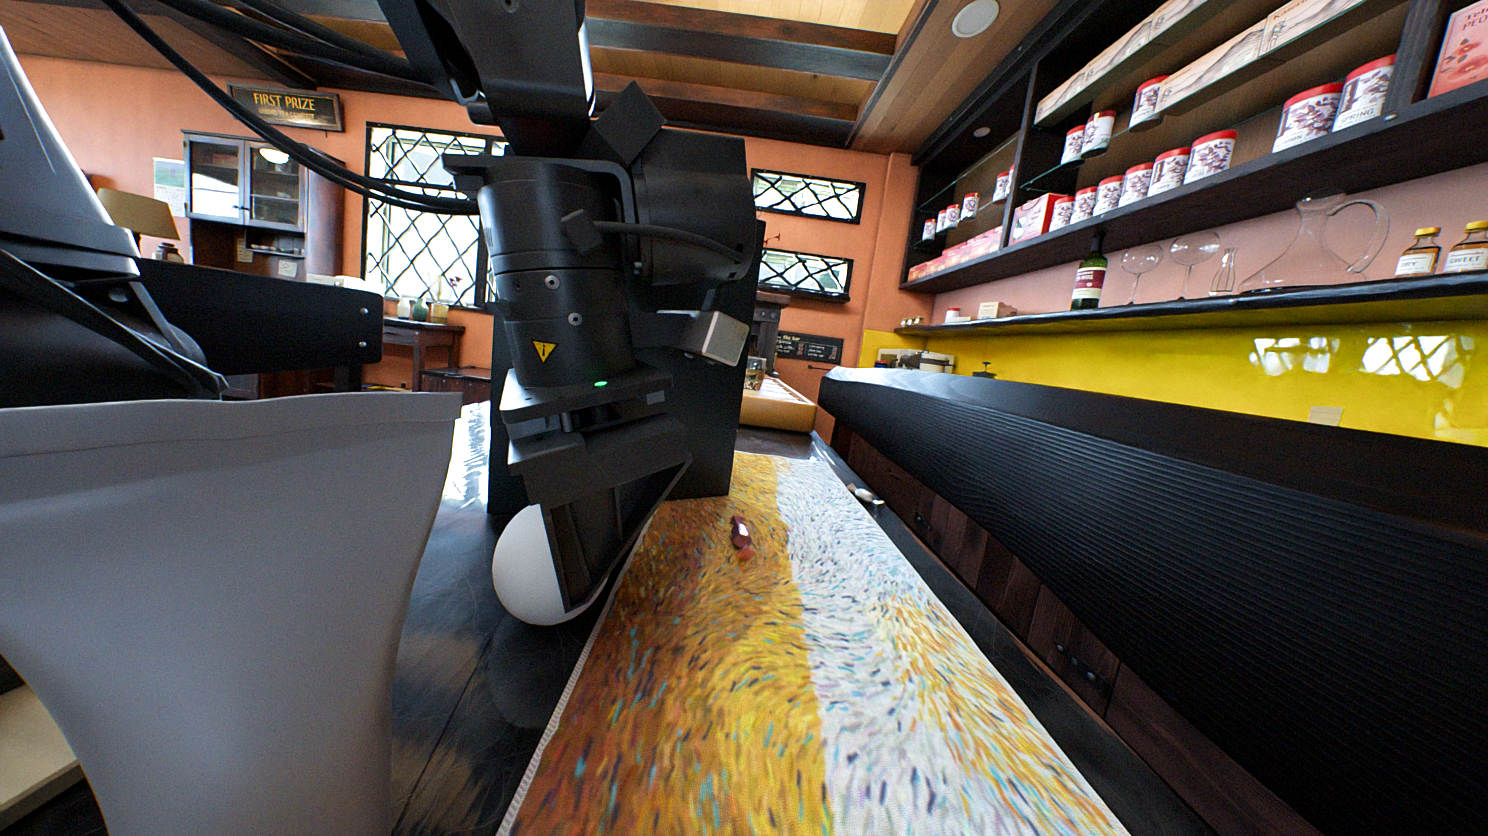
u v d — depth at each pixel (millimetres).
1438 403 670
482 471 338
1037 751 143
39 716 105
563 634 172
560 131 141
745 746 131
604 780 116
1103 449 259
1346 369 780
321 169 179
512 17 117
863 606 218
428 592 185
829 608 211
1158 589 216
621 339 165
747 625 192
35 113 116
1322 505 160
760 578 233
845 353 2628
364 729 69
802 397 773
